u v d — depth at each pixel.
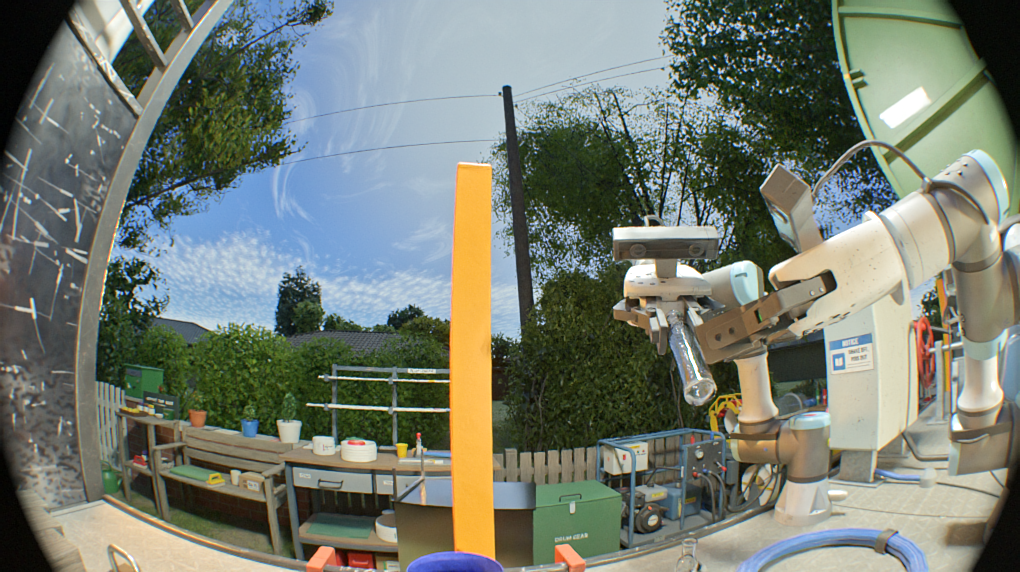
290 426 2.500
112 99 0.317
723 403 2.979
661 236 0.386
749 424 0.606
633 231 0.402
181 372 4.798
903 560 0.175
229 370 4.088
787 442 0.527
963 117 0.427
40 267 0.213
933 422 0.596
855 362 0.559
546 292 5.456
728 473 2.559
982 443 0.127
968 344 0.122
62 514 0.159
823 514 0.422
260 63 4.928
